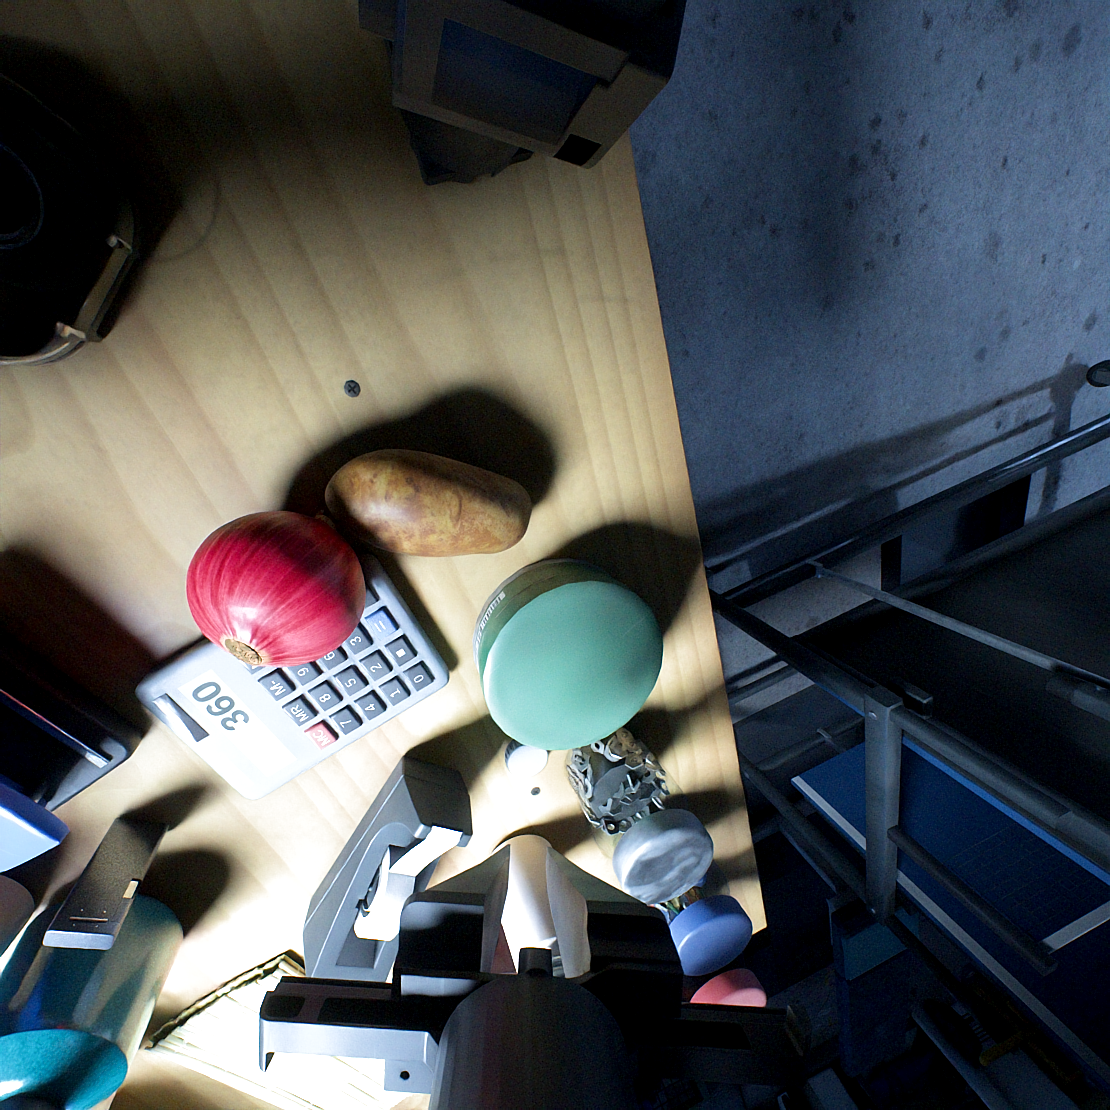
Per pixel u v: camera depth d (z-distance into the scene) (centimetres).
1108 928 79.7
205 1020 36.9
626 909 16.7
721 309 114.2
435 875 38.8
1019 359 141.4
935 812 102.4
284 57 19.7
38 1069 24.0
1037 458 116.3
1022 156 119.0
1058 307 138.1
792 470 135.7
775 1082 14.6
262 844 33.5
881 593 95.2
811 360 124.8
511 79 12.4
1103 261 136.2
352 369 24.4
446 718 33.5
